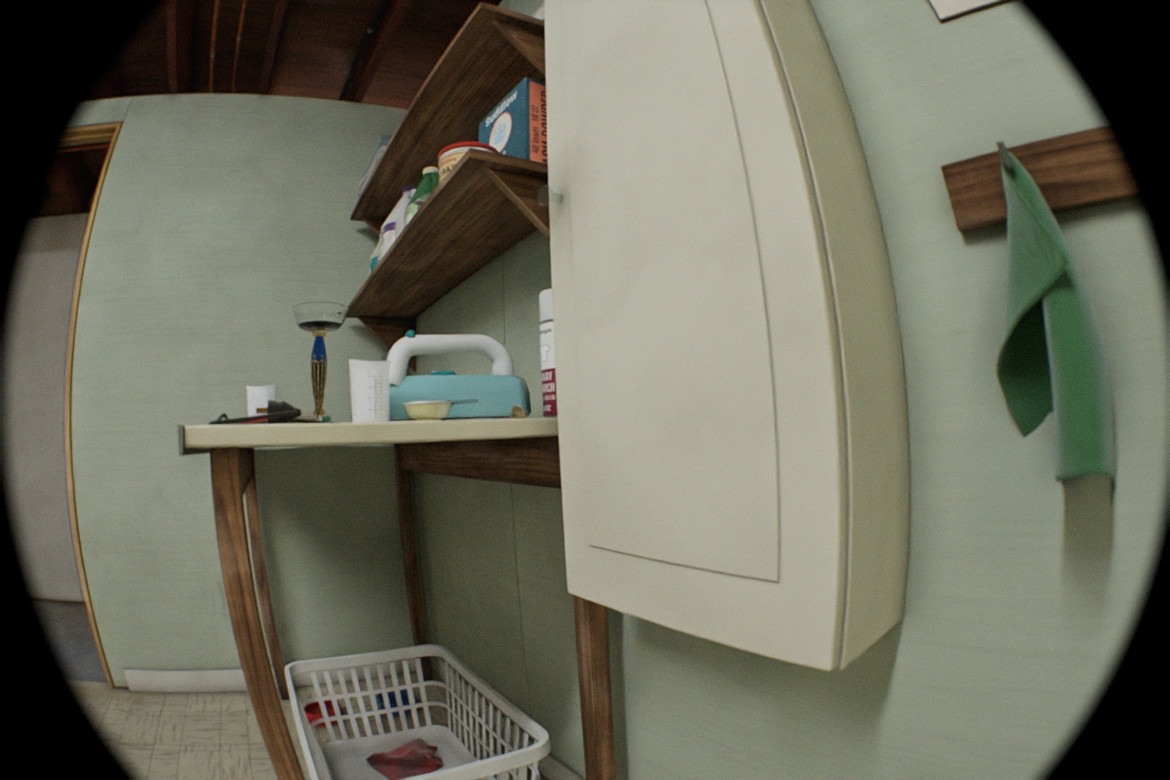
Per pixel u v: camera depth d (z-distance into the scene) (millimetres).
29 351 1543
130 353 1224
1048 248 273
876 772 442
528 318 1092
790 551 410
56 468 1642
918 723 414
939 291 431
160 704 1047
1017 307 317
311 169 1619
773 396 426
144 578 1185
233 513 519
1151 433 239
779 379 422
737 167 443
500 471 1046
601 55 607
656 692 773
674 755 730
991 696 349
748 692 622
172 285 1321
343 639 1578
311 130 1612
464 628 1450
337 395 1661
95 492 1109
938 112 397
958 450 419
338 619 1579
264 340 1520
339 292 1681
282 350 1556
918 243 445
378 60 1482
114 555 1126
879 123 460
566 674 995
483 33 832
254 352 1498
